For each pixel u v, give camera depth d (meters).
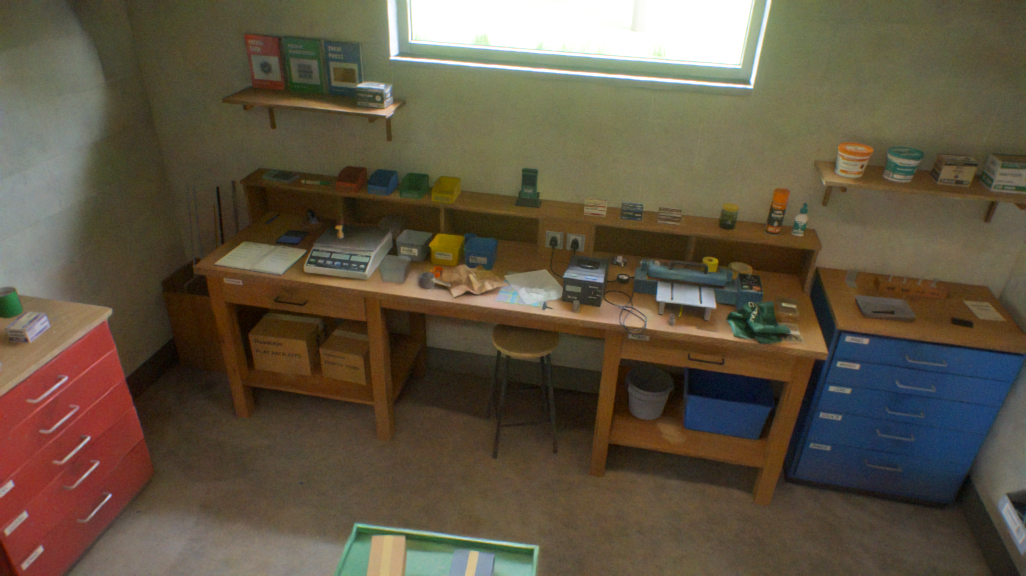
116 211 3.367
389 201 3.490
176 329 3.808
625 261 3.313
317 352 3.579
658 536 3.026
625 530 3.047
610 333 2.900
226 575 2.783
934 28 2.675
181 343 3.853
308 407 3.677
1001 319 2.884
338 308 3.111
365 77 3.209
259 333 3.455
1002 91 2.738
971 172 2.744
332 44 3.127
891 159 2.782
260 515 3.047
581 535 3.015
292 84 3.260
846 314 2.875
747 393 3.412
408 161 3.378
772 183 3.088
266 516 3.044
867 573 2.907
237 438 3.457
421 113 3.242
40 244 2.965
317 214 3.612
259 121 3.427
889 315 2.829
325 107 3.068
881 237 3.115
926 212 3.023
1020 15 2.603
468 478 3.278
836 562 2.948
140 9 3.259
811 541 3.037
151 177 3.576
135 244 3.523
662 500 3.206
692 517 3.126
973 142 2.849
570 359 3.779
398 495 3.172
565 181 3.272
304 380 3.494
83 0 3.026
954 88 2.764
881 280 3.064
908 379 2.887
